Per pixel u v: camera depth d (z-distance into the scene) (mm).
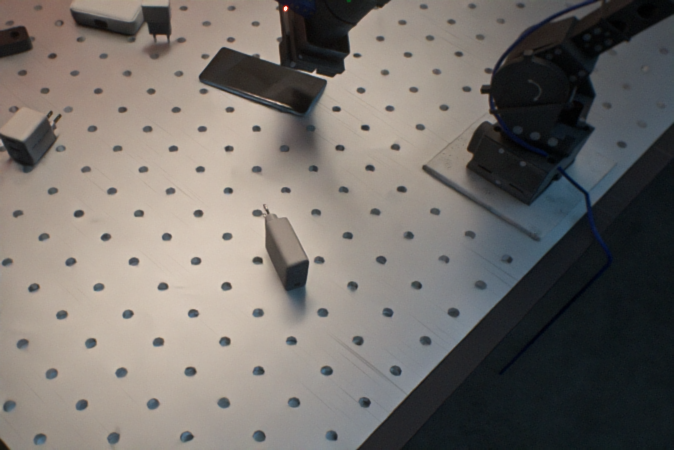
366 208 800
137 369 690
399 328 716
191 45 951
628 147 851
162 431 656
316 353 700
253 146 852
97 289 754
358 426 659
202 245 772
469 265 758
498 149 761
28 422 661
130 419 662
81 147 850
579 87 741
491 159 780
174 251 767
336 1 724
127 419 662
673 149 853
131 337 709
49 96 897
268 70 911
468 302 733
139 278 748
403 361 696
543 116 702
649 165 839
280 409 668
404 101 894
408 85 910
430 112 883
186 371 698
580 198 796
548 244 773
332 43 783
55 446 648
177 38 958
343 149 857
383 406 670
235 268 755
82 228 784
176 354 699
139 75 919
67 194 810
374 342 707
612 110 884
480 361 699
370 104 891
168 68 926
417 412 670
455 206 802
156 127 869
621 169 832
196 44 952
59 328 715
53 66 927
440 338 710
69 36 959
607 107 897
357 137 860
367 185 819
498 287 743
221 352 700
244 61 921
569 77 663
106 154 844
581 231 786
